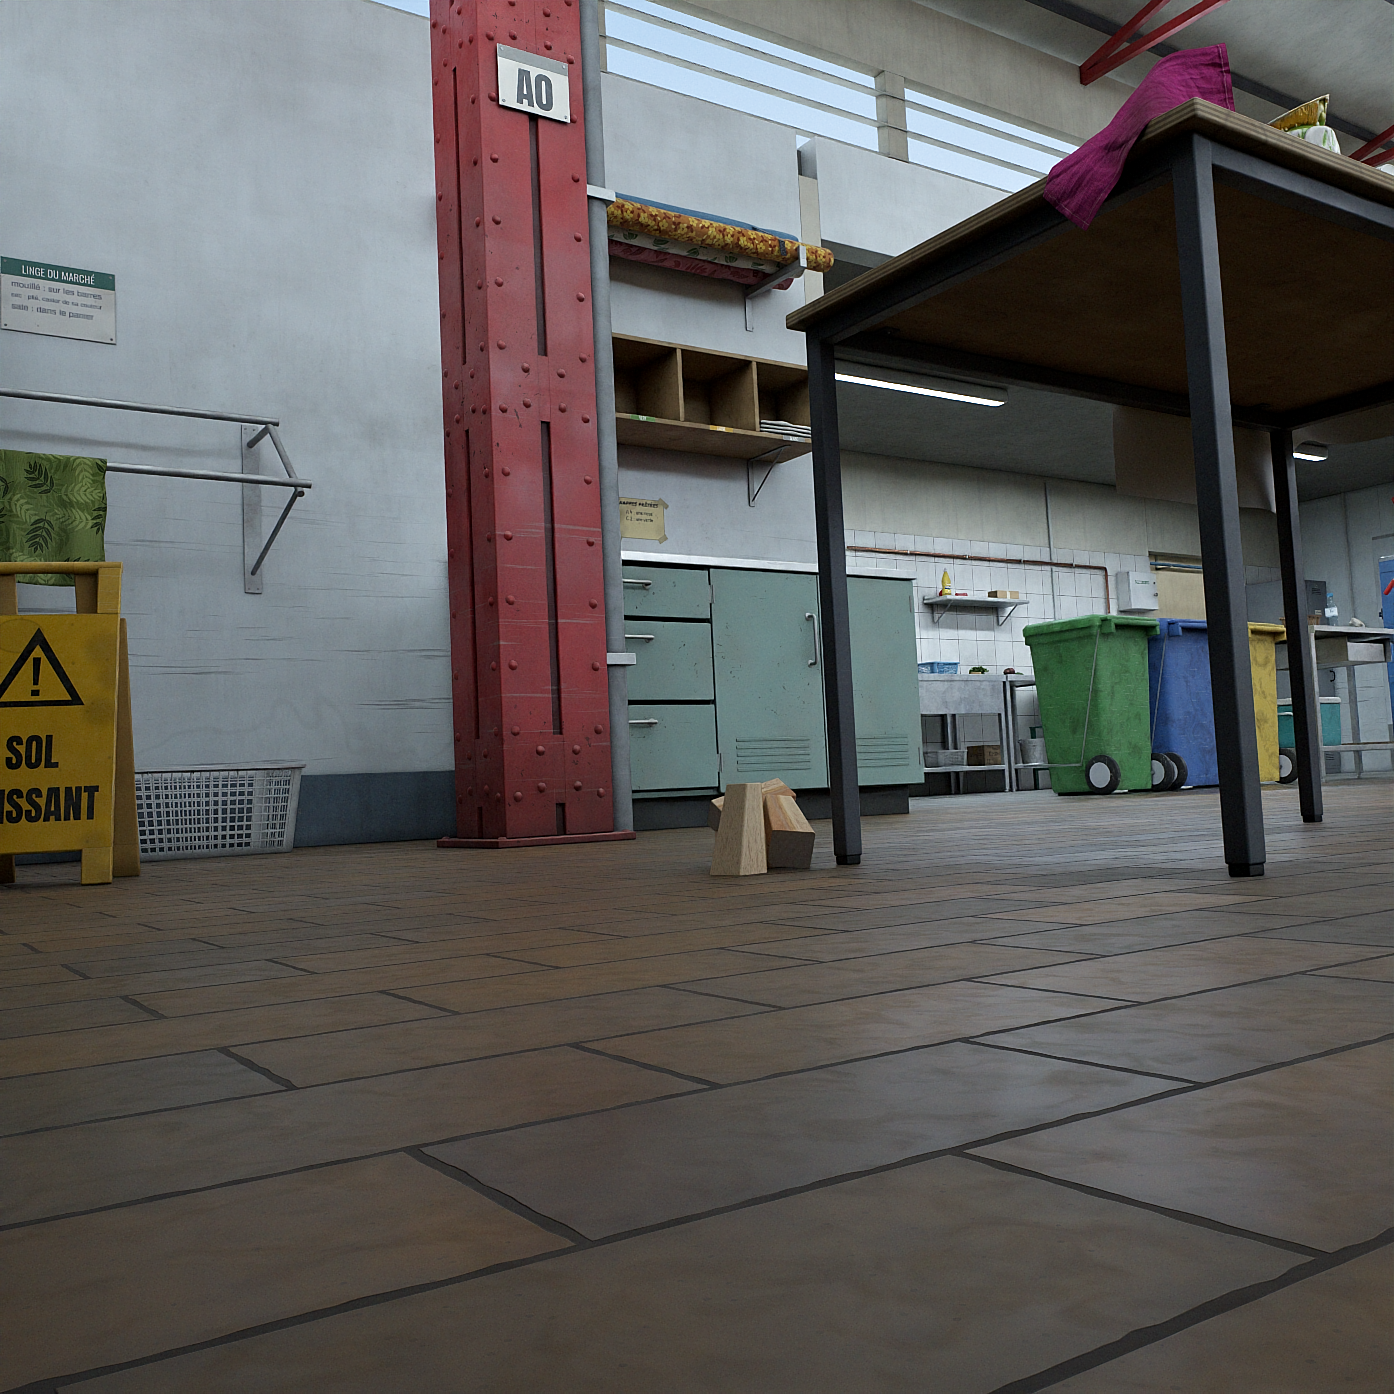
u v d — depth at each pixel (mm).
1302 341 2112
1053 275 1782
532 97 3404
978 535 10643
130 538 3879
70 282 3847
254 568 4026
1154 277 1807
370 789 4194
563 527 3354
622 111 4975
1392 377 2335
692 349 4685
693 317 5071
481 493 3314
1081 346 2084
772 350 5271
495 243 3319
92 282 3880
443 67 3523
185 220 4048
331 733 4156
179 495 3966
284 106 4253
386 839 4208
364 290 4347
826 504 1895
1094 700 6611
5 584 2438
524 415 3321
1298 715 2509
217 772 3830
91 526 3342
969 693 9536
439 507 4425
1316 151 1483
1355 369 2277
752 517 5142
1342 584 12398
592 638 3371
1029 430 9621
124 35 3997
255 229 4165
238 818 3963
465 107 3402
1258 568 12686
